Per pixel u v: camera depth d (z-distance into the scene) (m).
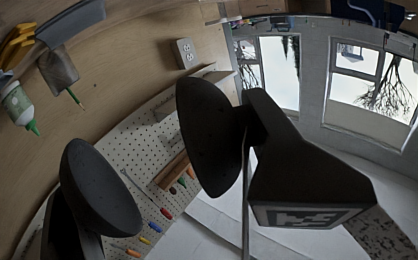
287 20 1.235
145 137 0.523
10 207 0.190
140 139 0.510
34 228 0.252
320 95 2.063
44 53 0.133
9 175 0.184
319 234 1.756
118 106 0.429
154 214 0.668
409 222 1.400
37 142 0.249
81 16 0.118
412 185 1.684
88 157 0.051
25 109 0.152
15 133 0.182
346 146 2.354
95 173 0.055
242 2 1.180
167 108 0.488
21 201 0.225
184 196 0.795
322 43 1.494
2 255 0.139
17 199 0.213
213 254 1.890
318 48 1.576
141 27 0.362
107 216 0.051
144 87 0.475
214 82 0.553
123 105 0.442
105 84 0.366
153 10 0.329
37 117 0.230
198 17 0.495
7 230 0.174
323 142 2.616
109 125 0.427
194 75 0.587
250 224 2.055
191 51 0.516
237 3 1.211
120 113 0.444
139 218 0.060
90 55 0.288
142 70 0.442
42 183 0.284
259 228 1.994
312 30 1.436
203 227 2.158
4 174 0.168
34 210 0.267
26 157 0.227
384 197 1.763
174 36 0.468
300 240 1.774
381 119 1.698
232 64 0.772
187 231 2.161
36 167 0.260
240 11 1.279
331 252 1.578
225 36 0.651
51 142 0.286
